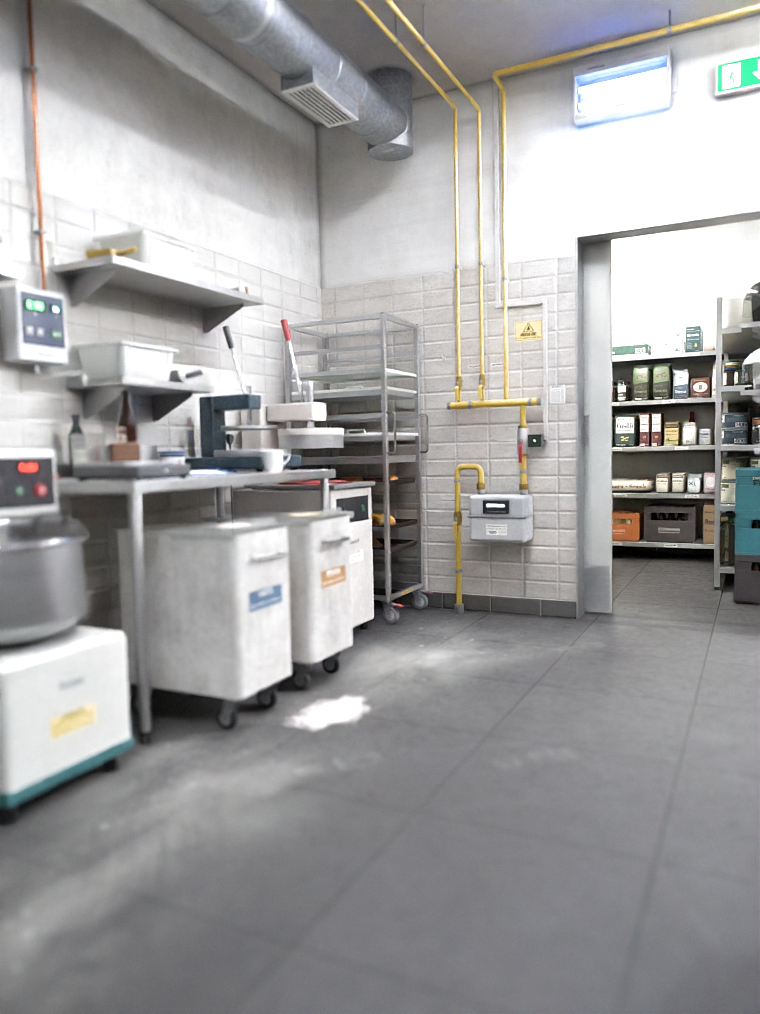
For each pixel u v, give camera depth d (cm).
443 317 446.5
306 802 208.7
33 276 291.4
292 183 451.1
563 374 417.9
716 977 136.7
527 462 430.5
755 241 622.2
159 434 353.6
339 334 470.3
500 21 364.9
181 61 363.9
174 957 145.4
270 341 432.8
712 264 637.6
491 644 373.1
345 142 466.6
